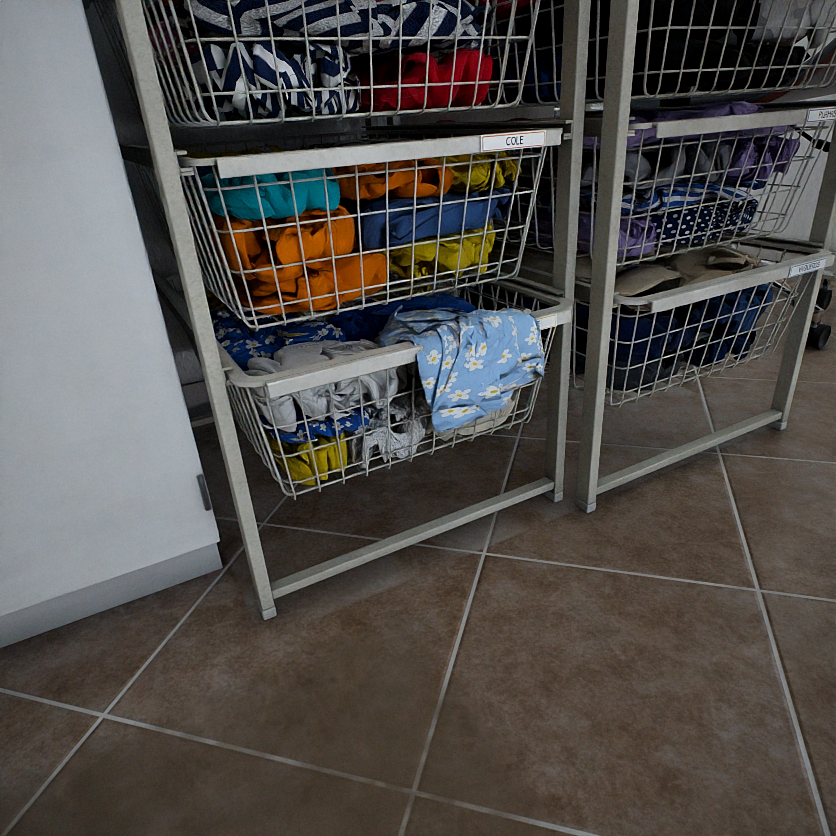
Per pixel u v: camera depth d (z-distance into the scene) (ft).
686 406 3.684
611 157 2.122
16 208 1.624
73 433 1.903
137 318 1.869
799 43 5.682
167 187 1.607
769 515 2.696
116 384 1.911
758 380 3.956
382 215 2.062
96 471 1.981
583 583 2.382
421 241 2.283
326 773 1.751
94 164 1.671
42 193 1.639
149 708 1.981
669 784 1.668
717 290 2.468
